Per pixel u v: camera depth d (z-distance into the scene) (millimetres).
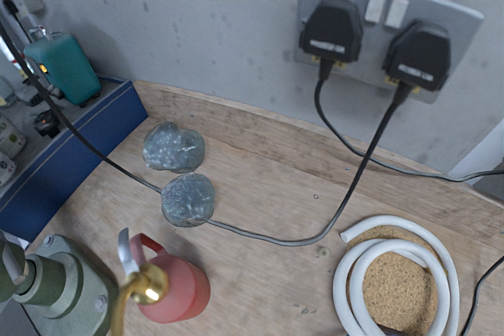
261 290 252
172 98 374
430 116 197
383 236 284
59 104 402
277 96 288
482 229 242
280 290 252
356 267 239
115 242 289
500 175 187
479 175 191
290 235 297
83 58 321
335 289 227
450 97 169
